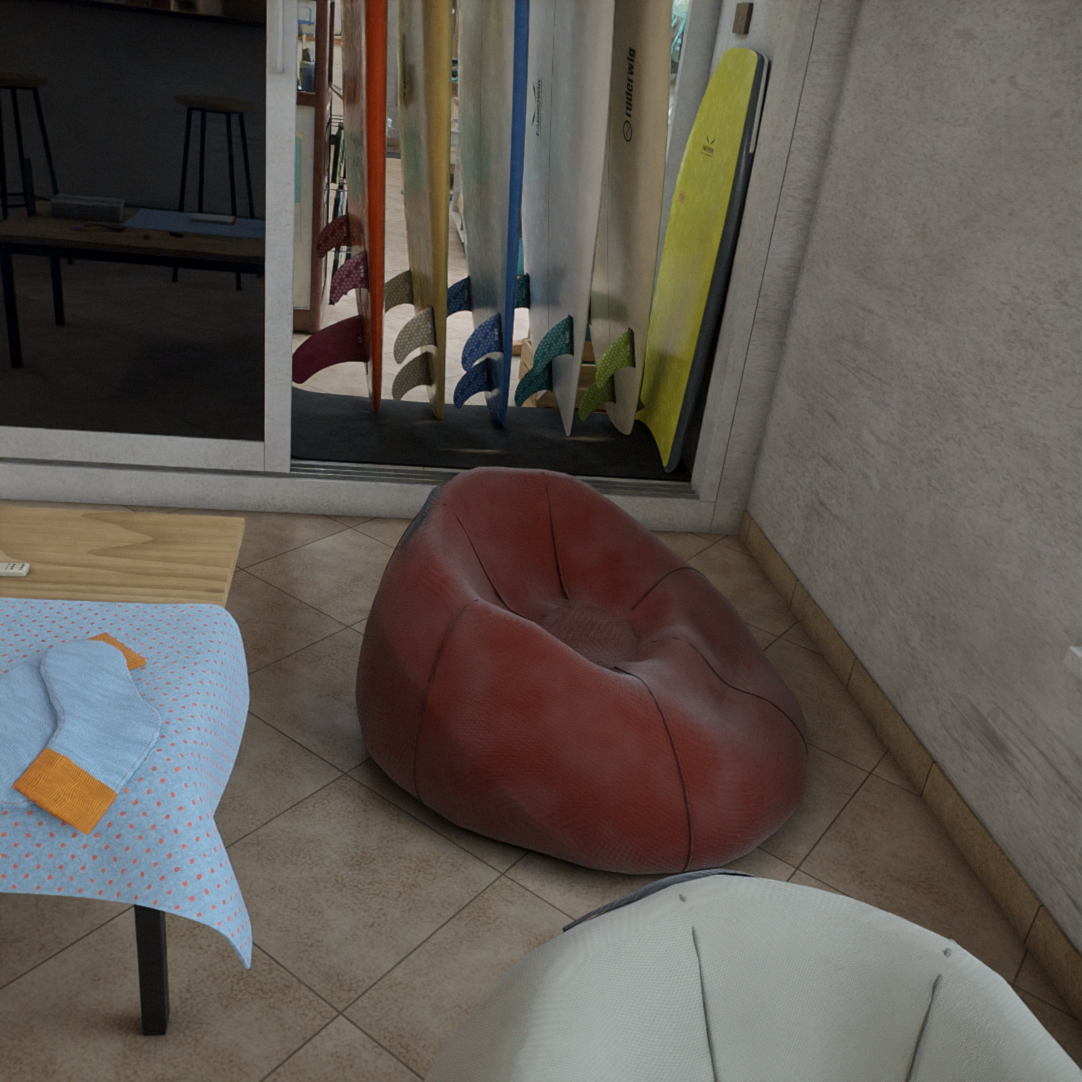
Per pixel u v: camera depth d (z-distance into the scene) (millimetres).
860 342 2155
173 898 994
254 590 2217
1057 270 1553
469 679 1527
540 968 899
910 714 1900
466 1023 931
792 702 1888
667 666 1732
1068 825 1475
